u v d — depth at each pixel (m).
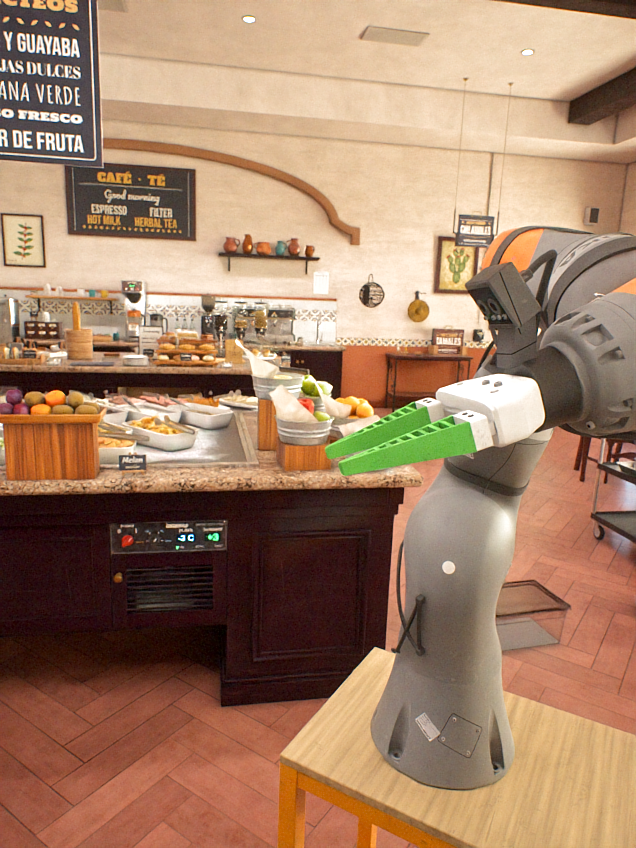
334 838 1.753
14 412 1.893
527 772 0.970
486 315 0.460
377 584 2.325
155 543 2.115
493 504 0.928
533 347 0.443
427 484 5.199
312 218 8.110
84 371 4.910
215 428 2.834
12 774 1.941
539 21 5.445
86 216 7.592
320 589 2.286
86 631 2.179
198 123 7.457
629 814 0.896
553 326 0.464
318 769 0.960
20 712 2.226
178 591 2.197
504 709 0.993
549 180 8.574
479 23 5.526
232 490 2.068
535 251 0.729
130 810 1.823
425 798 0.912
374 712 1.069
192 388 5.713
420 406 0.494
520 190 8.530
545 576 3.507
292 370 2.846
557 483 5.368
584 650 2.763
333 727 1.056
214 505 2.117
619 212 8.861
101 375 4.981
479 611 0.882
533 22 5.468
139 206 7.675
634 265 0.590
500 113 7.418
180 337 5.586
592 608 3.153
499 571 0.883
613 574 3.566
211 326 7.805
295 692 2.337
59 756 2.023
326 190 8.065
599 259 0.602
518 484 0.923
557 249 0.696
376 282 8.446
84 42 2.225
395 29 5.704
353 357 8.615
